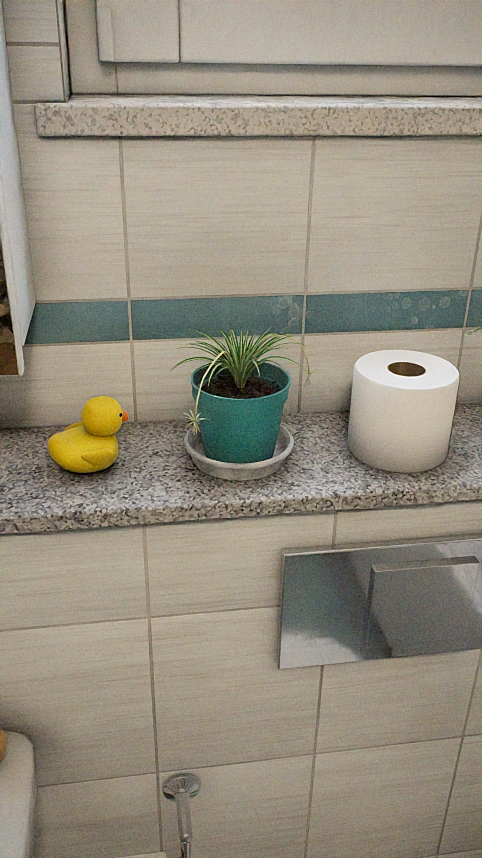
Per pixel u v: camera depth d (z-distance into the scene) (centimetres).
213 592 81.9
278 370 81.7
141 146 76.7
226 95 85.3
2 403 87.3
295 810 101.4
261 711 91.6
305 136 78.6
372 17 82.4
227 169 79.0
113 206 79.0
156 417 91.1
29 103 73.4
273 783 98.2
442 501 79.3
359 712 94.3
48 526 73.4
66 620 80.7
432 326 91.0
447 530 82.8
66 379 87.1
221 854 103.5
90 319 84.2
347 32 82.7
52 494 76.1
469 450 85.6
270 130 76.8
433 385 77.3
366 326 89.7
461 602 85.5
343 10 81.6
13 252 67.8
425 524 81.9
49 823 95.3
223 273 84.1
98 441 78.2
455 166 82.4
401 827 106.8
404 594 83.6
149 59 81.1
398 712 95.4
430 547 82.0
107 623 81.7
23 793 78.8
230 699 89.9
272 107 75.9
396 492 77.9
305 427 89.9
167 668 86.0
